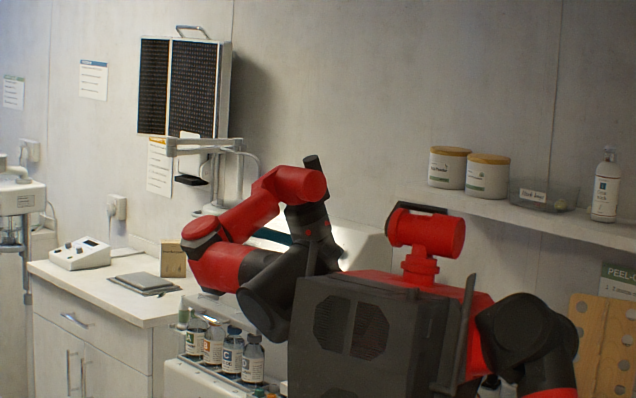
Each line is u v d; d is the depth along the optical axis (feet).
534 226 6.898
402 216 4.979
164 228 11.313
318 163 6.561
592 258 7.296
